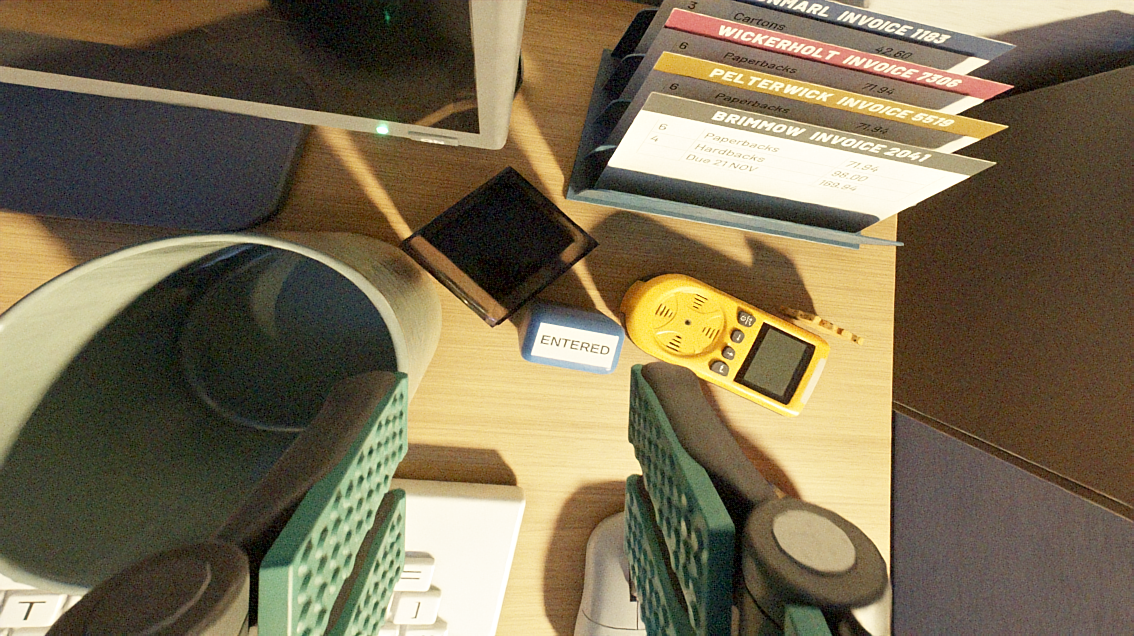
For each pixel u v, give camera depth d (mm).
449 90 186
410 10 129
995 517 842
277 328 316
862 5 406
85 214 303
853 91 320
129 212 307
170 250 218
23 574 178
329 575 71
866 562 60
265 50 166
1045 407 375
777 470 365
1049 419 371
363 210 346
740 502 72
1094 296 358
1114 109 370
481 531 306
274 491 71
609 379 355
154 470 242
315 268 326
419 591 296
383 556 94
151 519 215
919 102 323
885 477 378
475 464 330
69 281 195
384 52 157
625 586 305
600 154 349
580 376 352
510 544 308
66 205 302
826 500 367
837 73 304
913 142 320
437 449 328
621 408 353
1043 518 778
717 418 91
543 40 392
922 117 294
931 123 299
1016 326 404
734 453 81
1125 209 351
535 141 376
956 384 442
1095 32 410
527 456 337
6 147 302
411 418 328
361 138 354
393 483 310
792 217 377
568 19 399
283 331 316
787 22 305
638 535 99
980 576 850
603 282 366
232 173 321
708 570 66
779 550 62
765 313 349
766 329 345
